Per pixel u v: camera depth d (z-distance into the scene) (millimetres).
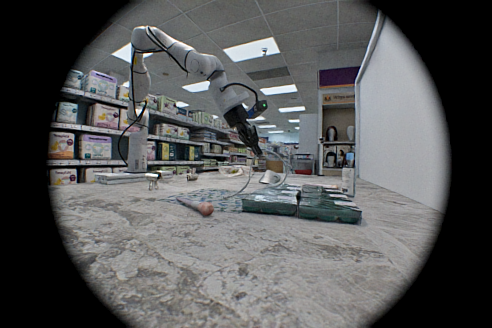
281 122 11016
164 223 318
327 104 3323
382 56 829
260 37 3304
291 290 156
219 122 3494
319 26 2871
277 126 12313
